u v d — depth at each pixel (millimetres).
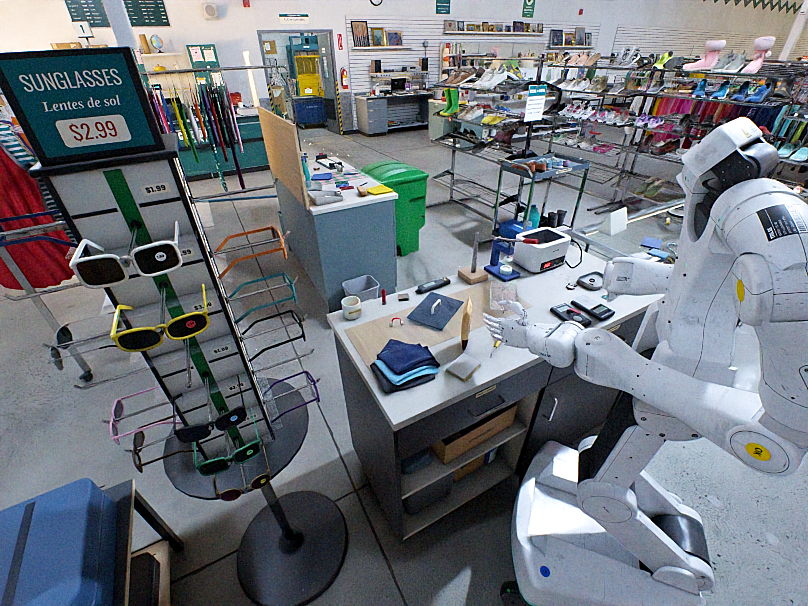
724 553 1415
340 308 2789
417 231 3558
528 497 1320
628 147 4045
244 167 6171
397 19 8207
